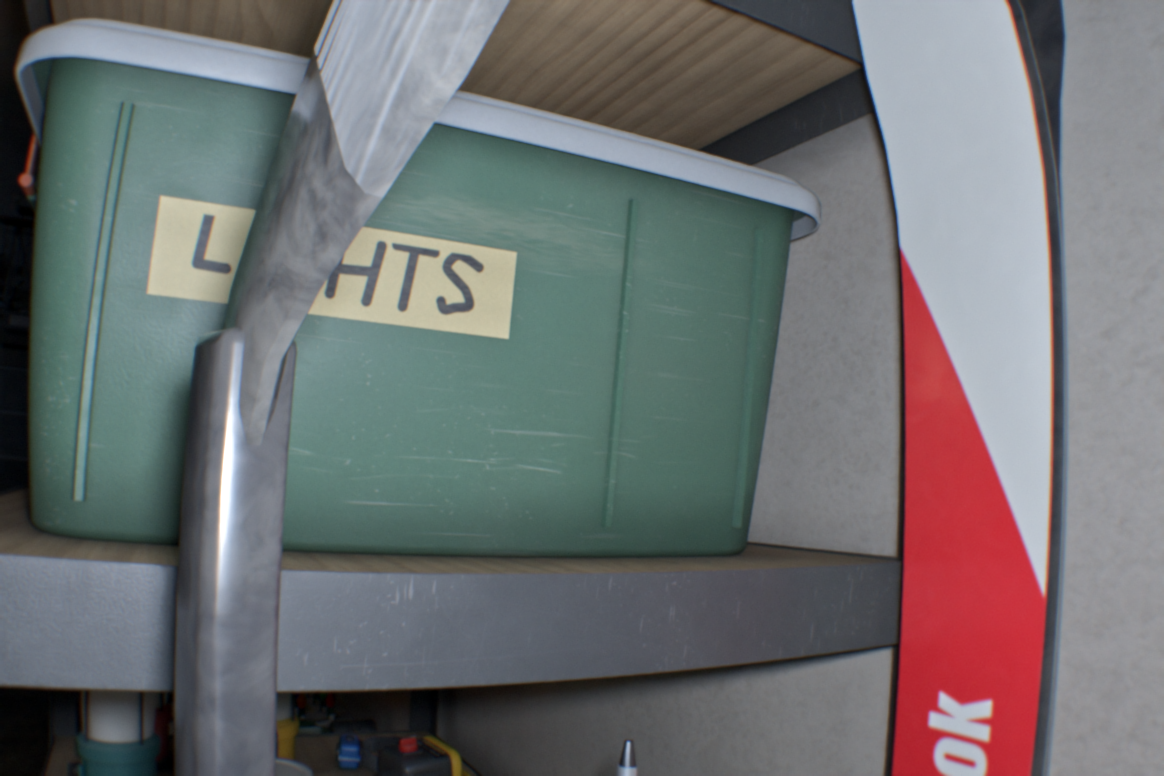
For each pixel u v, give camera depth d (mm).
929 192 451
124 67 395
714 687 765
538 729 1065
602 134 508
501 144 494
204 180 416
